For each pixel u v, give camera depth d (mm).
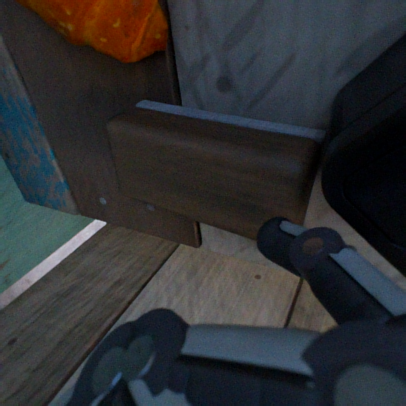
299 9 120
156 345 51
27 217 326
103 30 132
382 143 81
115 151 157
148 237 377
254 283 298
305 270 92
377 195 89
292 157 117
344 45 119
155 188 158
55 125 228
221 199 140
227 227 147
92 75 186
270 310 272
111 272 336
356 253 87
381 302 73
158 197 160
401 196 86
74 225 379
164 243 364
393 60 100
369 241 98
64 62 191
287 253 103
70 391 59
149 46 144
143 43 141
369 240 97
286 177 118
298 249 98
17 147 269
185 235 223
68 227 372
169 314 55
